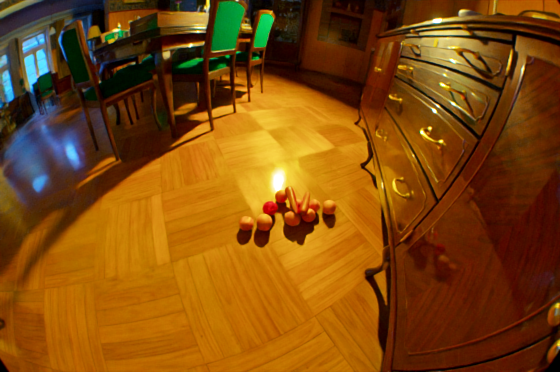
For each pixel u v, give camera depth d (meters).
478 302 0.127
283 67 3.945
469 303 0.145
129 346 0.304
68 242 0.484
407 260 0.394
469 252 0.197
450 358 0.109
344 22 3.148
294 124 1.519
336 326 0.472
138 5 2.523
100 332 0.290
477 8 0.332
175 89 2.149
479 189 0.211
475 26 0.159
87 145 1.064
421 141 0.472
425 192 0.407
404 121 0.617
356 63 3.419
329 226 0.792
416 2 1.122
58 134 1.189
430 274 0.284
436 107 0.396
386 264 0.510
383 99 0.916
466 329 0.120
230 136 1.276
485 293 0.122
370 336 0.433
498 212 0.153
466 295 0.161
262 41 1.570
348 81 3.676
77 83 0.631
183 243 0.652
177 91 2.074
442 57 0.341
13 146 0.898
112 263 0.507
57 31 1.708
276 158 1.130
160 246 0.621
